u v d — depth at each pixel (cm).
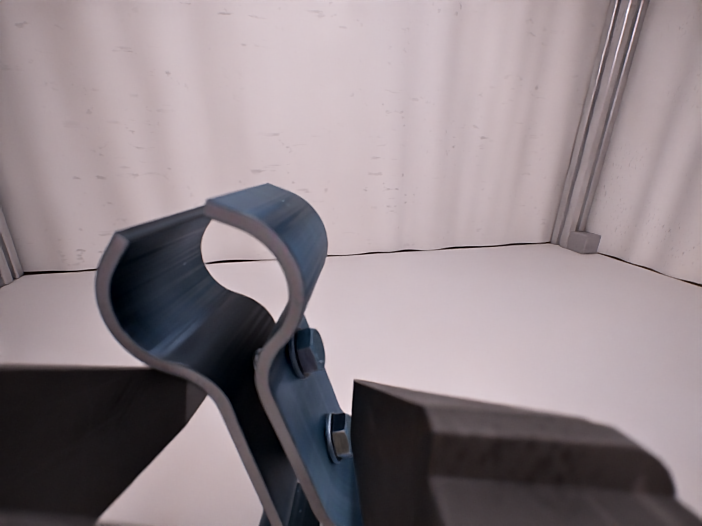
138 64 44.7
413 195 62.3
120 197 49.5
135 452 8.4
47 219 48.1
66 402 6.6
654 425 25.3
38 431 6.1
